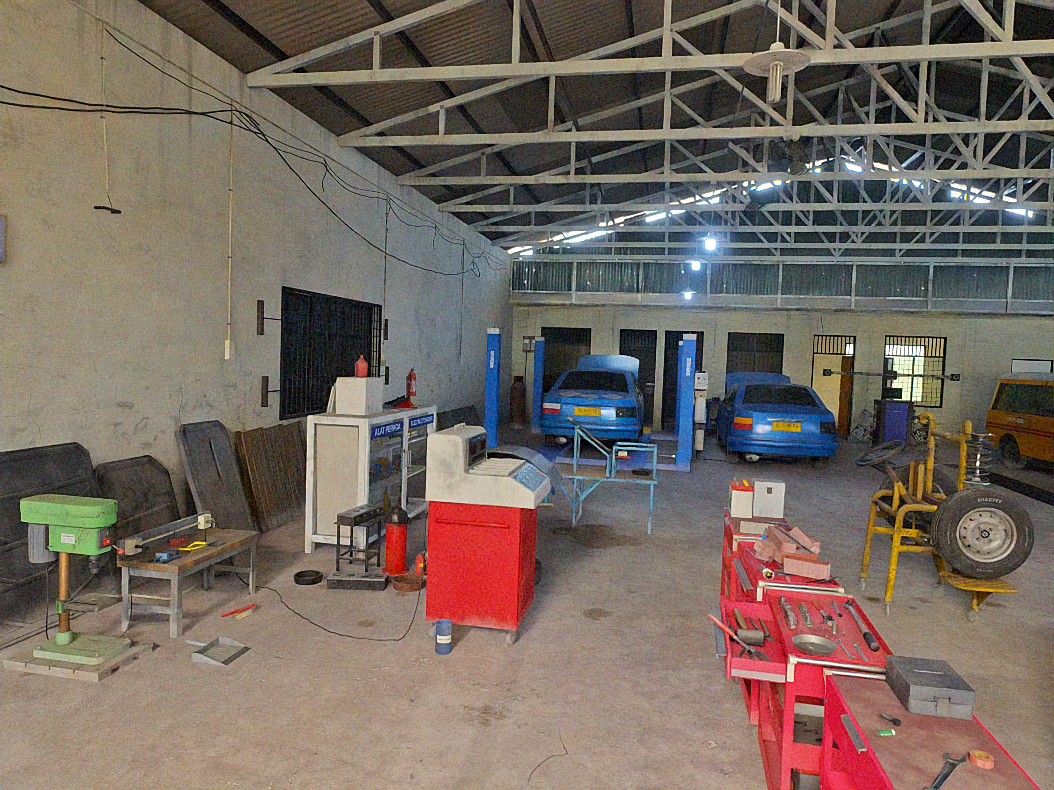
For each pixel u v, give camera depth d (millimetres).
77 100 4700
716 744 3254
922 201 10554
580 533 7060
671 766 3065
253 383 6856
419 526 7109
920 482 5158
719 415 14109
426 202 11418
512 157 10793
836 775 2254
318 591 5107
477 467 4325
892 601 5018
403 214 10469
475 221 13993
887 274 15873
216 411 6309
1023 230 11960
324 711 3424
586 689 3748
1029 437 12362
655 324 17476
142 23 5235
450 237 12736
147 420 5471
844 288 16070
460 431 4398
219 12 5557
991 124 7017
